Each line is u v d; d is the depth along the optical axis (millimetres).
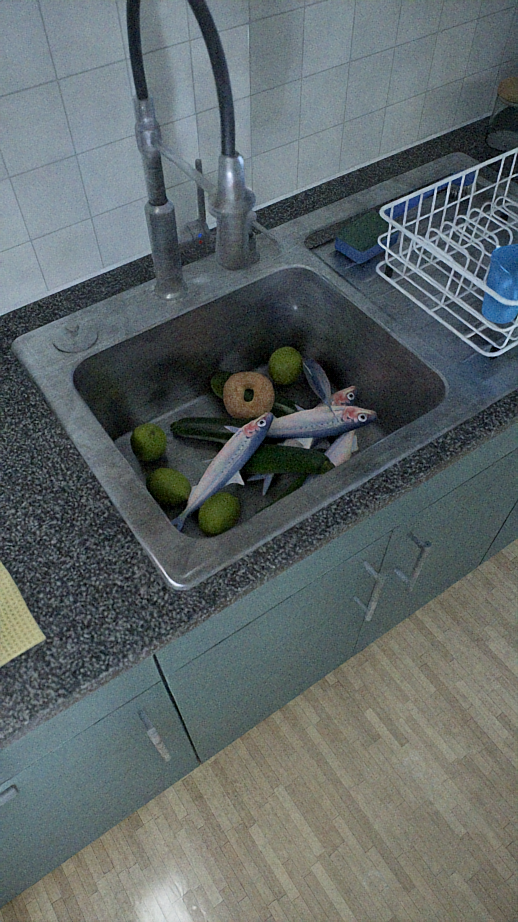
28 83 808
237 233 744
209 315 1040
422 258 1080
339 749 1479
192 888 1326
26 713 655
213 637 848
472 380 908
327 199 1180
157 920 1296
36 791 865
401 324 983
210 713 1095
